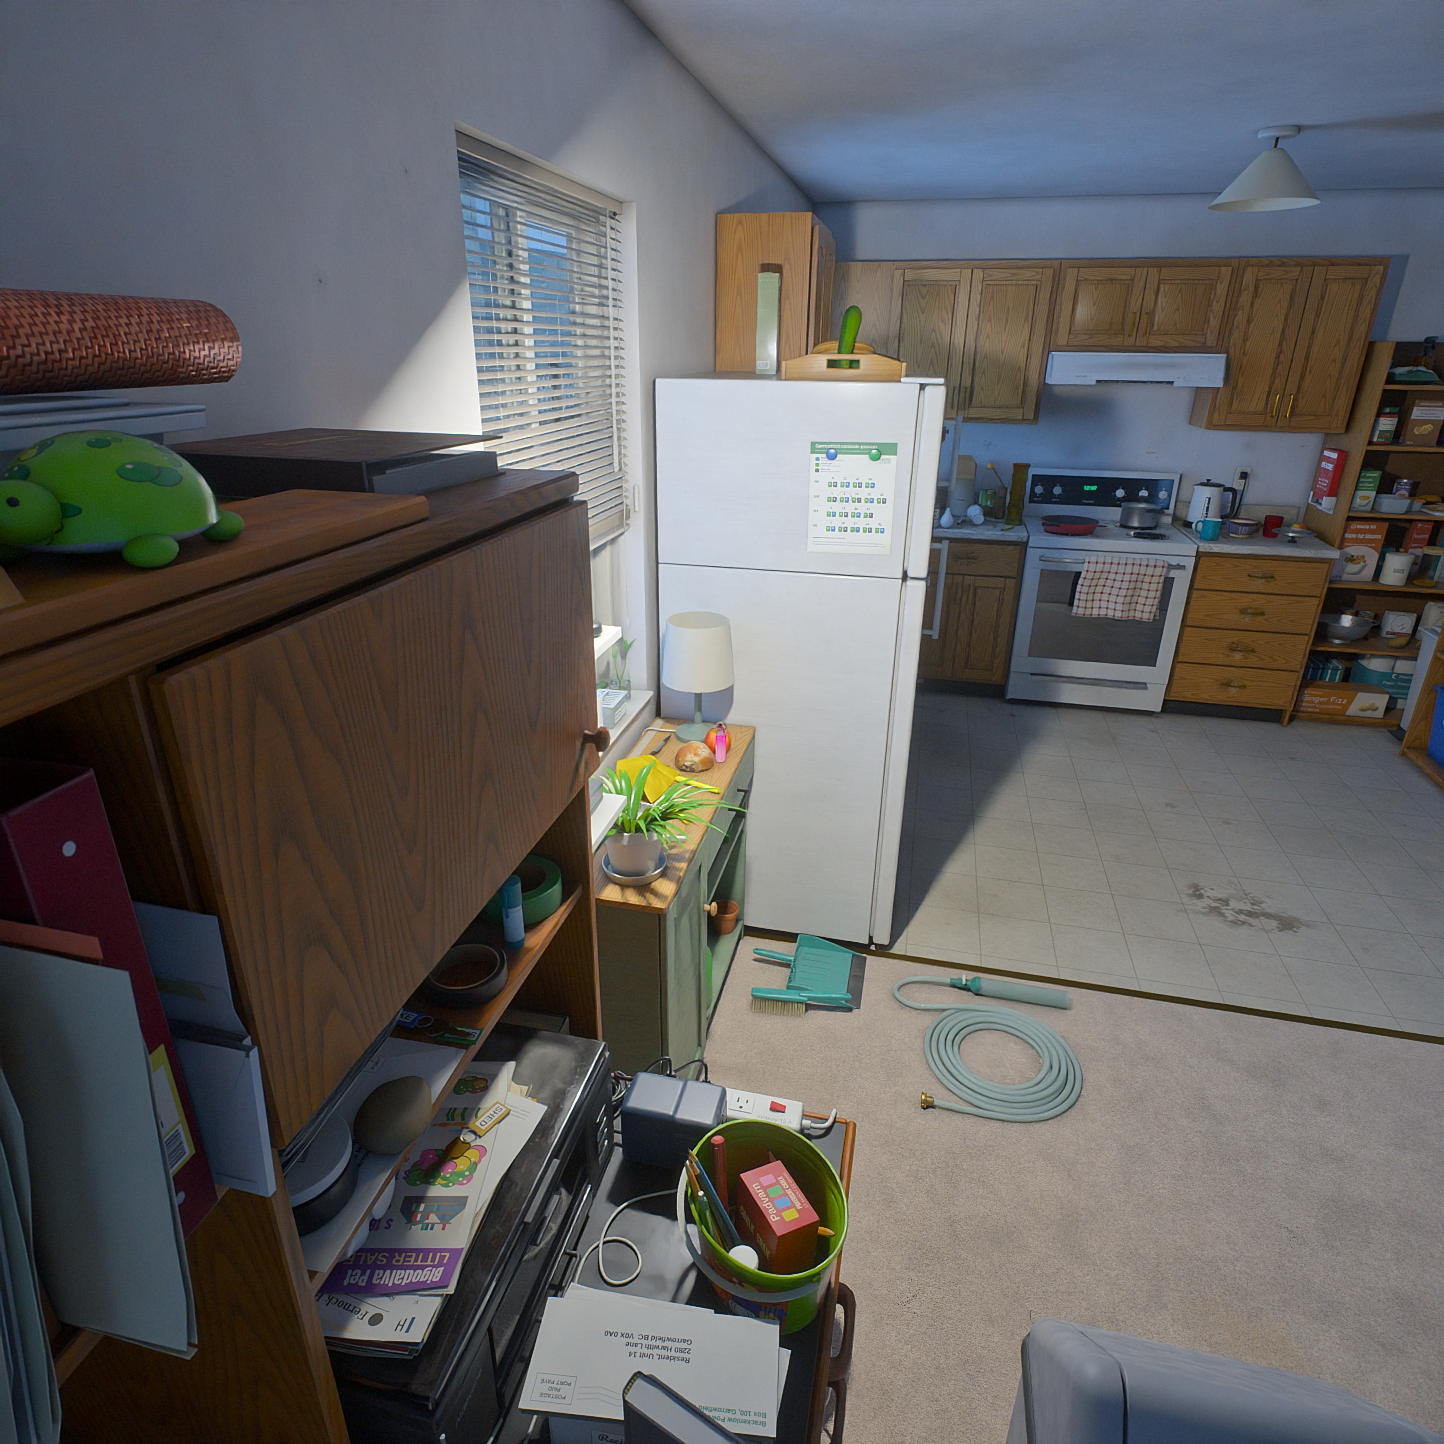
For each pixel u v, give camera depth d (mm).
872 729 2490
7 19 701
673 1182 1159
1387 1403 1607
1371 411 3984
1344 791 3828
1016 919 2952
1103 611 4316
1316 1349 1692
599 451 2154
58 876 417
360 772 631
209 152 901
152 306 690
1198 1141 2133
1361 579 4323
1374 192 4045
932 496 2219
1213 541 4237
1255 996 2612
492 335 1575
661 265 2324
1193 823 3559
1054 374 4198
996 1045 2420
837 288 4436
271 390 1017
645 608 2484
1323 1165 2074
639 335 2212
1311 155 3348
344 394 1142
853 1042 2425
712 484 2336
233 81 921
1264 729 4443
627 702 2484
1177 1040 2443
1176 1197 1992
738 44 2168
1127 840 3431
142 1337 463
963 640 4652
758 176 3319
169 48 844
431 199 1286
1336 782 3907
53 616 417
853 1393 1614
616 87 1912
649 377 2319
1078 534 4365
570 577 972
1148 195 4246
